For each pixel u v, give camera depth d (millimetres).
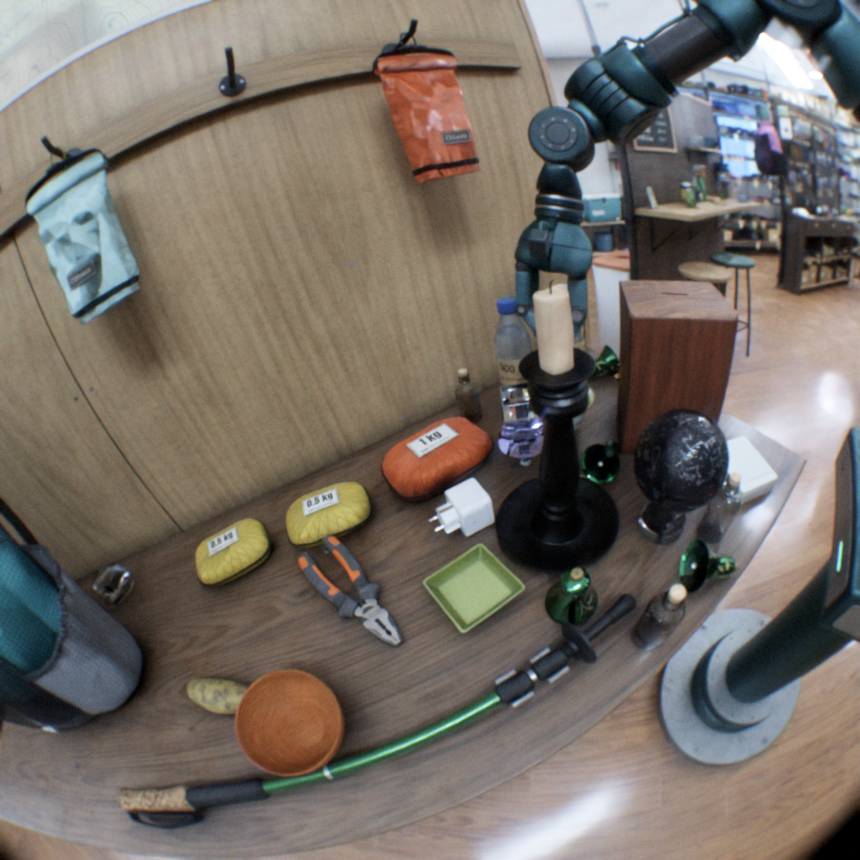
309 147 443
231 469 604
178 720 289
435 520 505
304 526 496
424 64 366
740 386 1471
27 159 249
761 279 2464
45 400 408
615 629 300
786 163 1446
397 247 565
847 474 246
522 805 504
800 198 1673
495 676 302
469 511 441
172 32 263
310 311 554
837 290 1891
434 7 378
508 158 563
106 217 304
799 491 877
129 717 282
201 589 478
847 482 239
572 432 347
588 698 250
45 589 289
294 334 559
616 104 252
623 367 483
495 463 567
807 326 1646
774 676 332
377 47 381
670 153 1328
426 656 341
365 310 590
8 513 293
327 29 353
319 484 633
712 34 130
